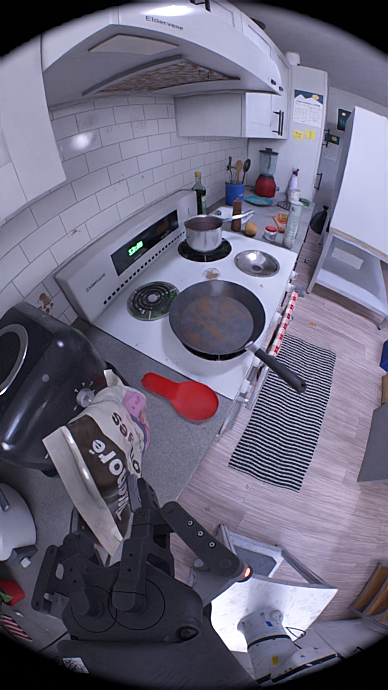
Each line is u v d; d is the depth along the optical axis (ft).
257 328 1.967
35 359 0.840
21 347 0.877
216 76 0.749
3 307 1.427
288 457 3.936
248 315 2.135
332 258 6.464
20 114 0.259
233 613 0.928
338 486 3.399
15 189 0.503
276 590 1.066
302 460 3.848
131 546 0.233
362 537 2.490
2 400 0.723
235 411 3.943
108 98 1.003
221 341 1.981
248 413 4.573
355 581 1.721
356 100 2.612
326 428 4.189
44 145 0.476
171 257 2.862
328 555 2.470
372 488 3.154
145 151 1.927
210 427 1.640
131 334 2.162
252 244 2.985
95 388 1.130
